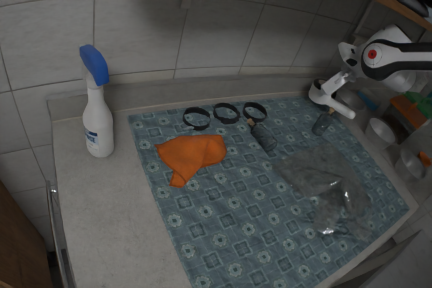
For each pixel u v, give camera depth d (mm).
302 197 599
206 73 701
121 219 465
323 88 678
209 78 703
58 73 503
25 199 756
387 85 539
